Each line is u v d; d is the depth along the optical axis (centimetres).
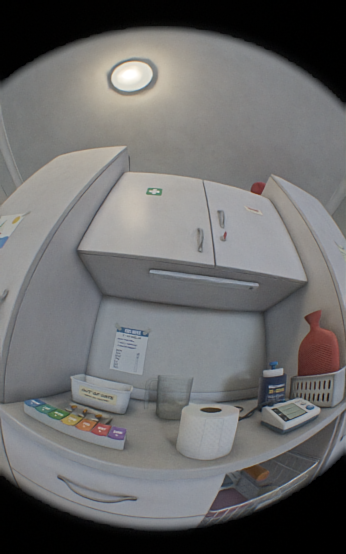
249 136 80.2
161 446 19.3
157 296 74.1
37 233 33.4
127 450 16.3
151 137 97.7
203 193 69.3
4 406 12.8
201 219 58.7
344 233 85.9
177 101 65.7
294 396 31.3
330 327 32.0
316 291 42.6
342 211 82.8
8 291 24.9
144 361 66.7
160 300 78.1
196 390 60.4
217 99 57.9
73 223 44.0
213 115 72.1
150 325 75.3
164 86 53.6
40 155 100.2
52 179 50.2
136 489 8.3
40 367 30.6
